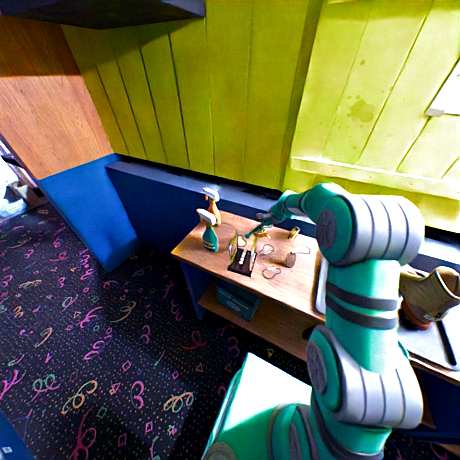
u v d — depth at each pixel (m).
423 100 0.580
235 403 0.483
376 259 0.221
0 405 1.110
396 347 0.235
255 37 0.690
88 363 1.266
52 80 1.073
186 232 1.514
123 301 1.604
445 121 0.585
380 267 0.216
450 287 0.523
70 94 1.162
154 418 1.065
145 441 0.999
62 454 0.967
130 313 1.525
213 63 0.805
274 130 0.855
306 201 0.380
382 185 0.762
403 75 0.568
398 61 0.556
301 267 0.822
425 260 0.774
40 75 1.025
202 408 1.095
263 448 0.425
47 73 1.046
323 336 0.258
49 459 0.955
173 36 0.812
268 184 1.041
